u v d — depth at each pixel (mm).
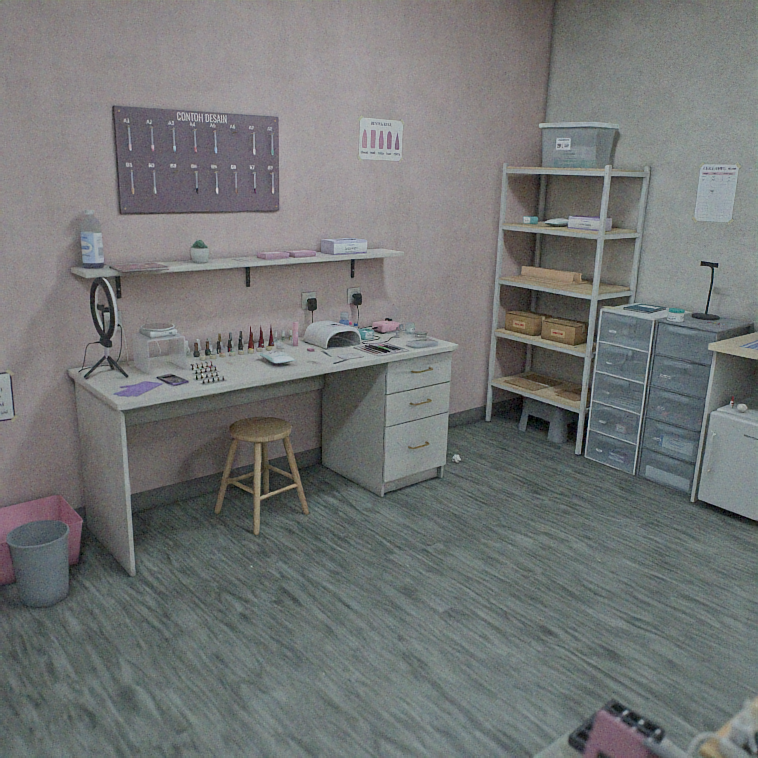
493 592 3037
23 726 2259
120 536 3110
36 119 2972
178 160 3355
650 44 4186
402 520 3631
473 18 4247
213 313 3655
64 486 3388
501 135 4599
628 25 4271
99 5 3019
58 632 2708
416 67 4077
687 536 3547
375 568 3193
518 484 4079
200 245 3402
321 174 3857
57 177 3070
